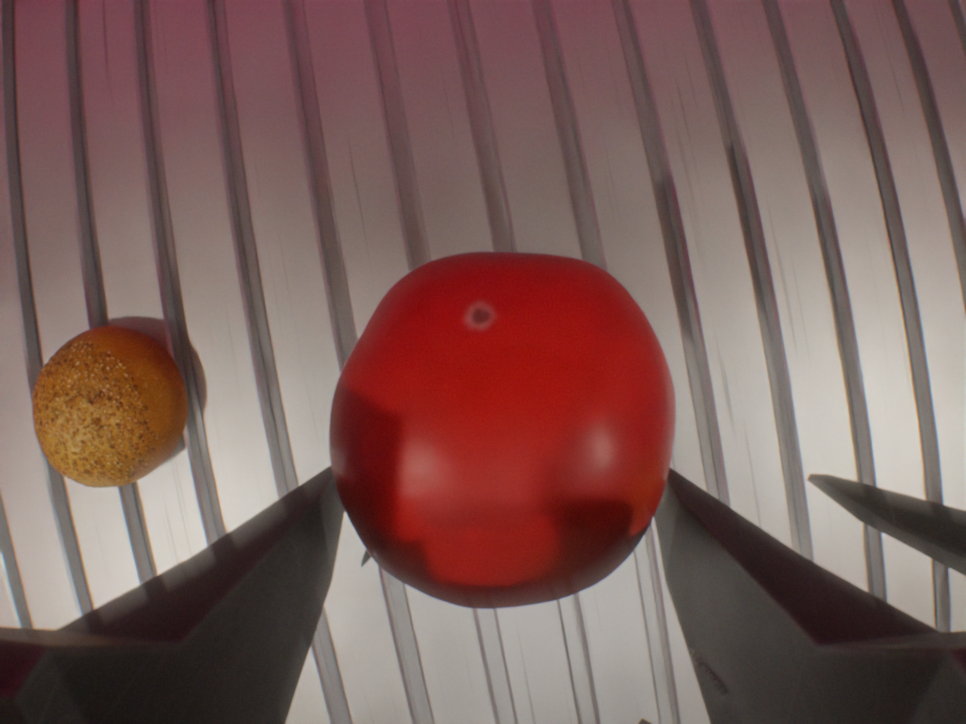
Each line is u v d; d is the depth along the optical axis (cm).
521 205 30.2
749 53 30.5
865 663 6.0
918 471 30.8
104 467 26.7
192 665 7.2
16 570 30.5
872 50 30.7
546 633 30.3
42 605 29.6
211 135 29.8
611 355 9.4
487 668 30.4
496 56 30.1
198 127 29.8
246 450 29.9
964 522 10.1
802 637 7.1
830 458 30.7
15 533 29.6
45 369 26.8
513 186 30.2
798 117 31.6
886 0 30.7
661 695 31.7
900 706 5.4
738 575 8.7
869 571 32.0
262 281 29.9
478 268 10.3
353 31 30.0
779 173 30.5
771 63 30.5
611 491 9.1
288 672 9.8
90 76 29.6
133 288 29.7
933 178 30.8
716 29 30.4
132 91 29.7
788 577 8.3
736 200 30.6
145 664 6.3
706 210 30.4
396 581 31.3
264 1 29.8
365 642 30.1
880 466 30.7
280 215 29.9
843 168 30.6
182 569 8.4
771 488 30.6
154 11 29.7
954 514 10.2
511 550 9.2
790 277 30.6
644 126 31.6
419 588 10.4
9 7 30.2
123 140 29.7
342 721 31.2
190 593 7.9
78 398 26.1
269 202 29.9
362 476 9.4
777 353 31.1
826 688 6.6
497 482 8.9
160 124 29.7
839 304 31.5
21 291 29.8
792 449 31.2
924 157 30.8
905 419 30.8
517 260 10.4
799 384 30.6
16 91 29.6
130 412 26.6
